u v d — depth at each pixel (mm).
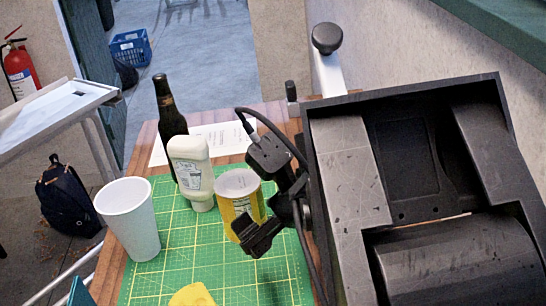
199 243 717
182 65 4035
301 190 447
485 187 154
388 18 806
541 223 143
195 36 4785
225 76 3650
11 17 1923
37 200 2466
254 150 516
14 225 2282
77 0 2214
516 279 132
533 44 341
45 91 1432
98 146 2377
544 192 387
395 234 156
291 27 2082
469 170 190
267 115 1069
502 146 162
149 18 5914
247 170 702
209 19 5338
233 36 4579
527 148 409
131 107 3394
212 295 620
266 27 2074
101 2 5418
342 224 152
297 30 2092
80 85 1432
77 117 1322
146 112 3272
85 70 2230
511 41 376
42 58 2061
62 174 1979
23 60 1921
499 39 397
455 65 554
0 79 2098
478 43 478
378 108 195
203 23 5214
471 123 170
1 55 1923
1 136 1186
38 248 2093
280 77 2227
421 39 659
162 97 766
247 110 465
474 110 173
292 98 1012
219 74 3708
